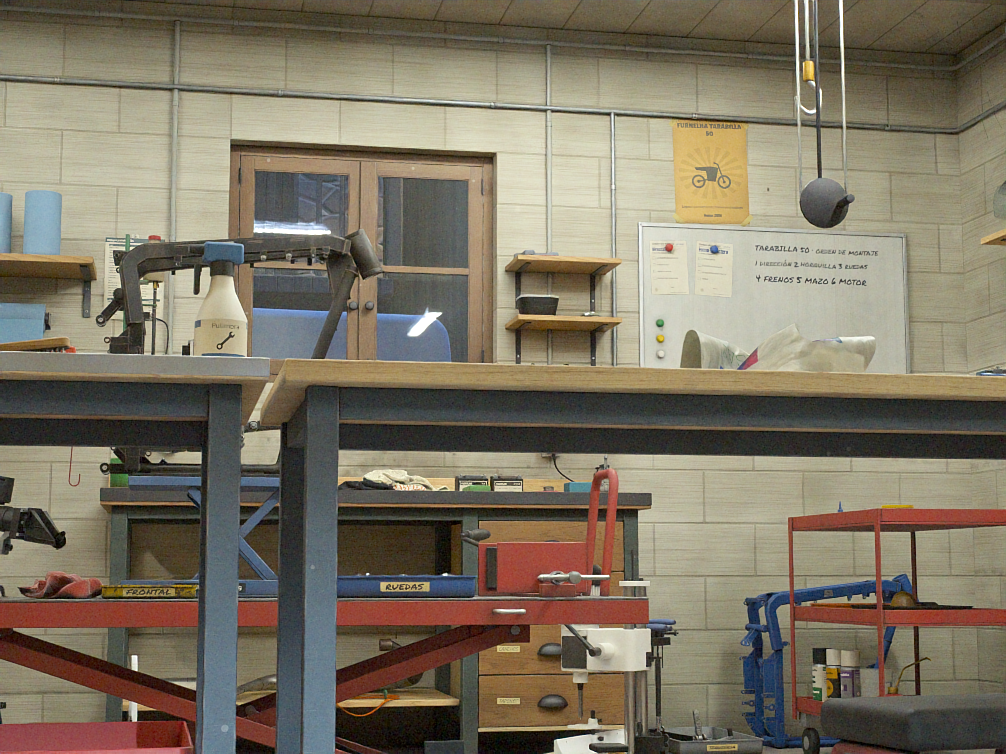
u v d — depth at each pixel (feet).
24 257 17.997
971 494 21.005
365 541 19.401
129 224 19.311
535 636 17.639
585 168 20.515
